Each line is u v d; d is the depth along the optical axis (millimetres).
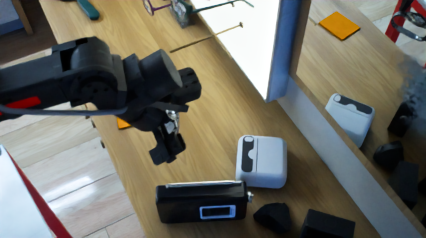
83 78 555
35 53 2212
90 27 1233
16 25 2291
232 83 1112
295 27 849
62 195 1771
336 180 956
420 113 615
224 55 1166
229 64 1148
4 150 1025
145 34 1215
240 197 824
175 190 834
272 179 913
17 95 550
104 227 1694
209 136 1024
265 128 1034
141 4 1284
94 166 1843
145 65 609
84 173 1825
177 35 1211
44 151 1888
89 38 581
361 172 857
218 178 962
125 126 1038
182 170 975
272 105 1072
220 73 1131
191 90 678
